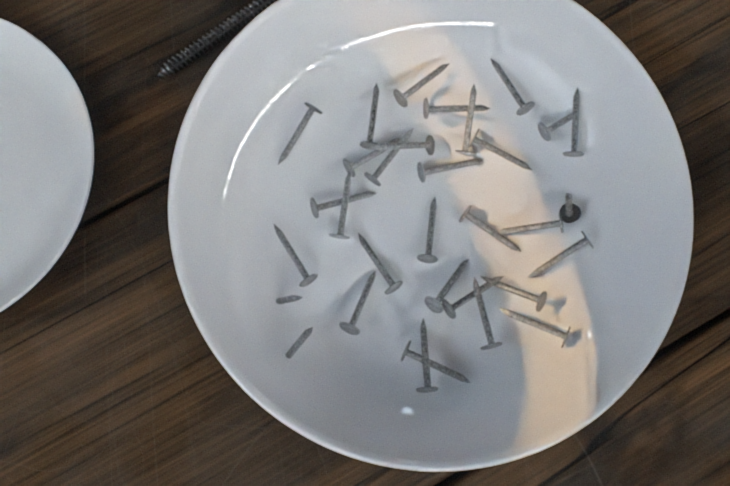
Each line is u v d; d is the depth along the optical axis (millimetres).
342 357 367
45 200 388
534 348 369
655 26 423
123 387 375
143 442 370
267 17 369
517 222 388
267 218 382
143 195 408
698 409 377
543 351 367
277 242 381
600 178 385
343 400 351
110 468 367
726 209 400
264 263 375
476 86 402
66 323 382
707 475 370
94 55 415
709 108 412
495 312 377
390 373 366
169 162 402
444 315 377
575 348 362
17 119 397
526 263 384
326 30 388
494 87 401
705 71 417
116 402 374
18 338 380
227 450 369
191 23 420
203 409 373
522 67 397
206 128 364
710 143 408
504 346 372
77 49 415
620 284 367
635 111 372
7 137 394
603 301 368
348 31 392
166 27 419
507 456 324
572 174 391
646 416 376
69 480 365
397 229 386
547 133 385
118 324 382
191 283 340
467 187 392
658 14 424
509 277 382
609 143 383
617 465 371
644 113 369
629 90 372
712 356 383
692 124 410
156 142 404
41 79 401
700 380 380
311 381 353
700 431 375
